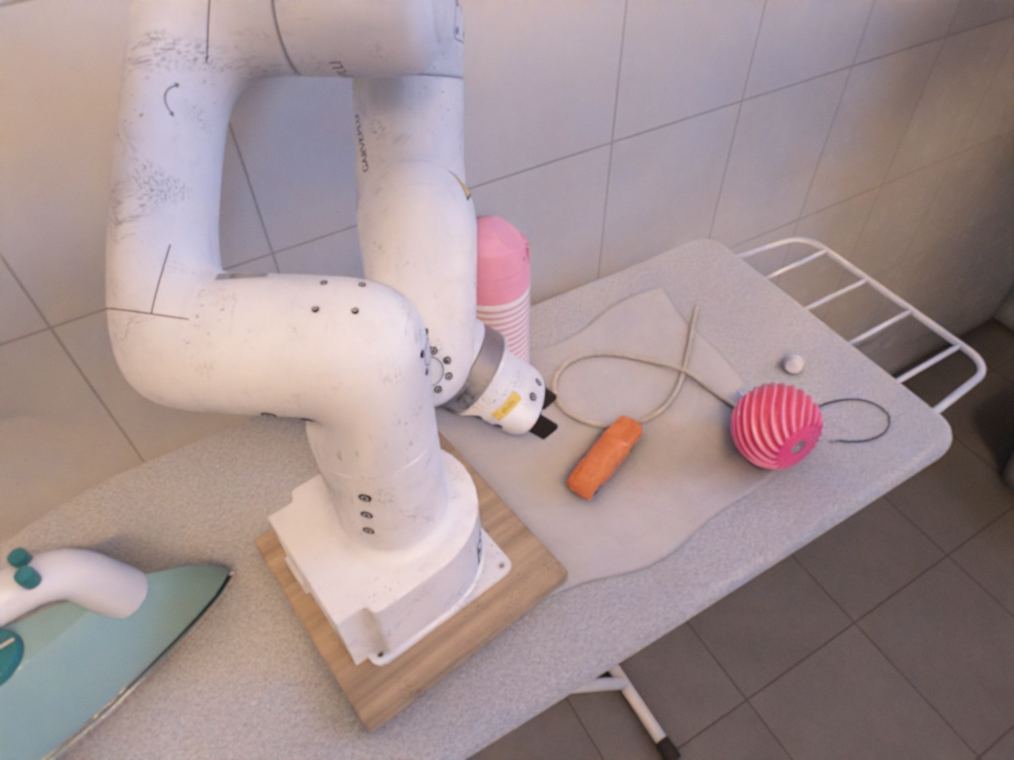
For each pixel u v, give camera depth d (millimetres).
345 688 494
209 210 395
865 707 1313
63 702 464
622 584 564
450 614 526
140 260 353
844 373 717
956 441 1734
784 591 1474
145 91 357
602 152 797
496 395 550
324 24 365
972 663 1364
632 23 701
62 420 663
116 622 484
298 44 375
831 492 620
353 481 413
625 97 761
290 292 356
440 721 495
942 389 1851
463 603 531
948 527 1571
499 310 591
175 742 486
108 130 520
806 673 1358
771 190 1020
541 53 670
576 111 739
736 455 648
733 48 795
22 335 588
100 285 596
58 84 484
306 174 628
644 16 703
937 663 1366
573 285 929
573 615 547
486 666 521
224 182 593
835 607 1448
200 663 524
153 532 600
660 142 835
